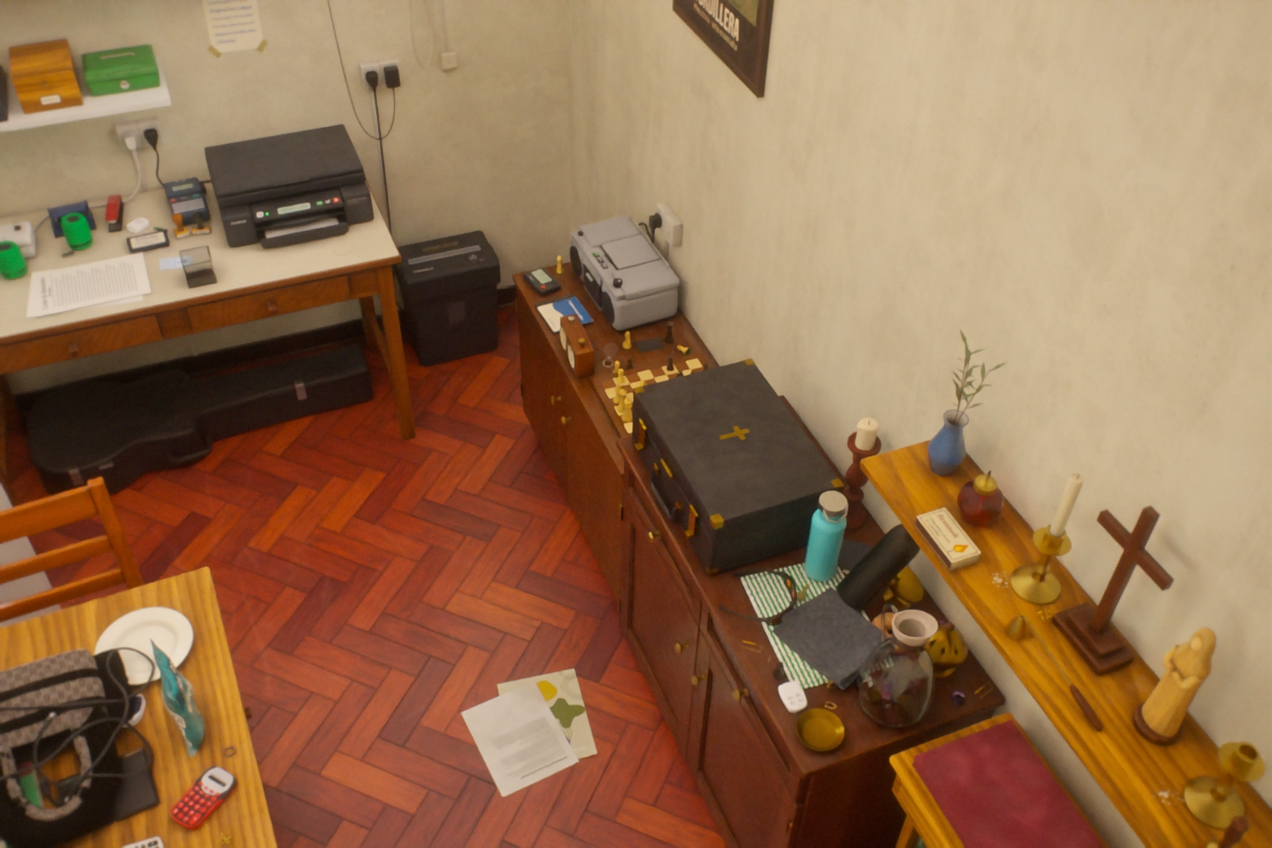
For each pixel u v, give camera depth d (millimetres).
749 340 3075
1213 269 1574
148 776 2209
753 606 2464
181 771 2224
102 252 3407
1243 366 1567
